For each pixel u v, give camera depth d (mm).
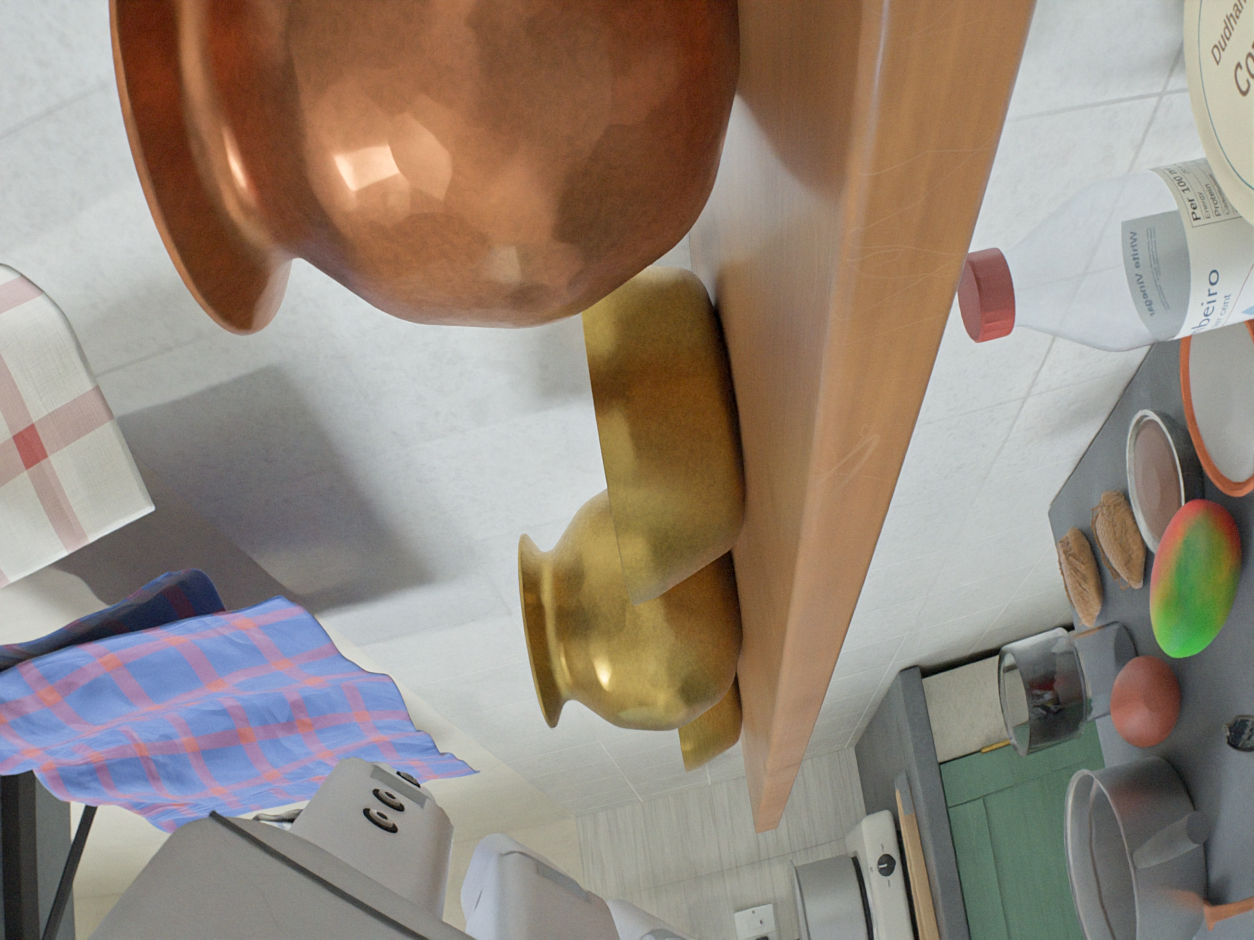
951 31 99
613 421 334
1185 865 663
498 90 155
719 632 524
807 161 144
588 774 1644
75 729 503
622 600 517
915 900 1439
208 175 180
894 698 1511
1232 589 558
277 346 480
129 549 629
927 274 139
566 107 160
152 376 474
